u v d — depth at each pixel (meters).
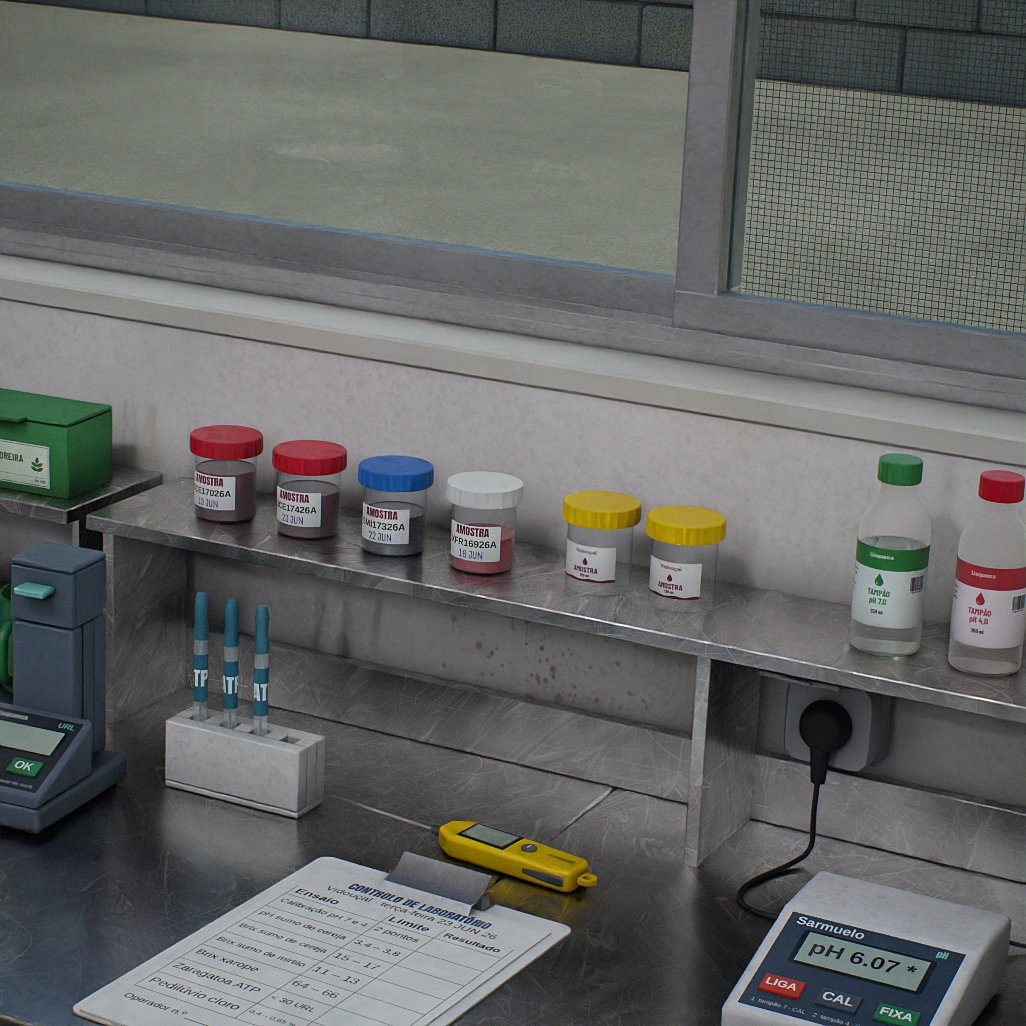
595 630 2.059
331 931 1.942
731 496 2.146
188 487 2.361
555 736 2.260
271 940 1.923
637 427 2.171
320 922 1.955
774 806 2.177
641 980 1.897
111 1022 1.795
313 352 2.301
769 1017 1.787
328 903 1.988
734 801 2.147
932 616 2.089
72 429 2.295
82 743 2.126
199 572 2.415
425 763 2.279
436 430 2.261
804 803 2.164
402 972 1.882
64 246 2.500
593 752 2.246
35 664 2.146
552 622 2.076
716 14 2.150
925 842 2.121
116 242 2.516
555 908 2.008
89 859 2.057
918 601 1.993
